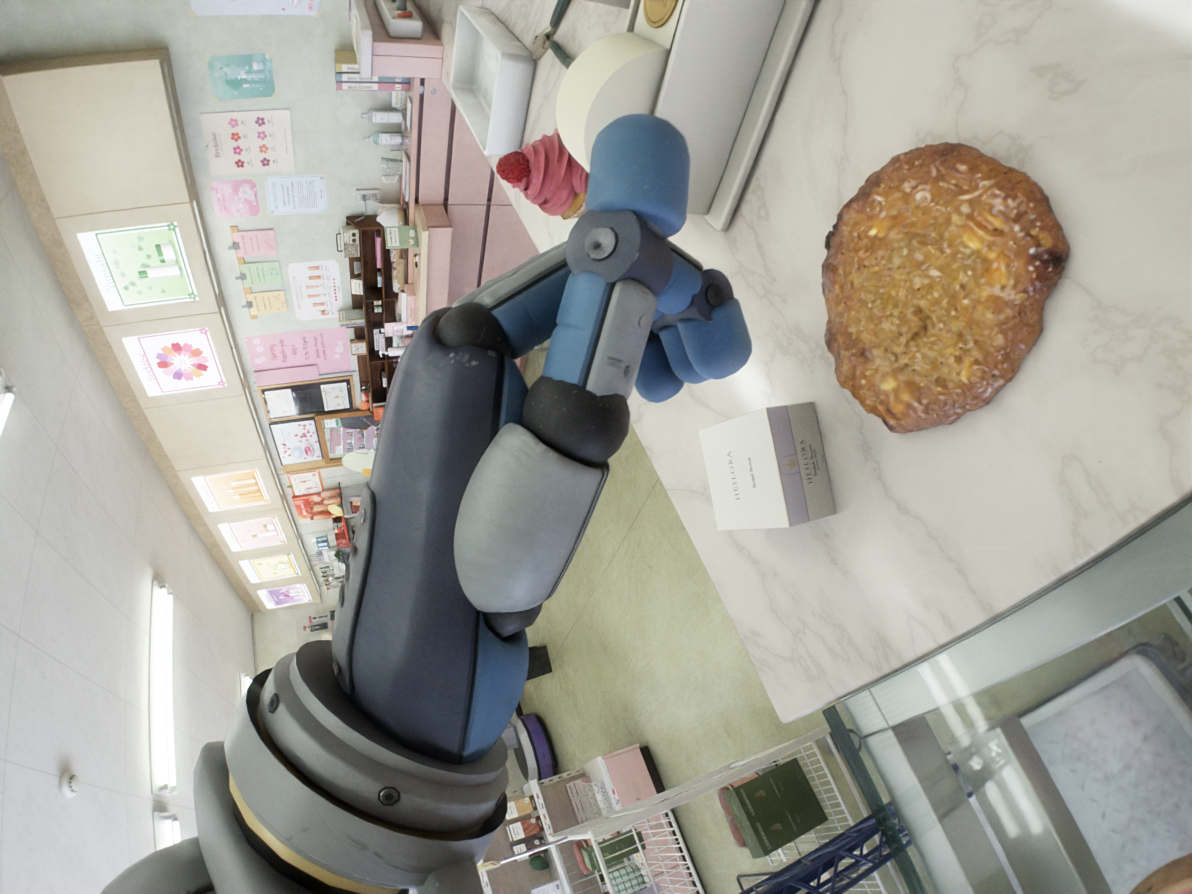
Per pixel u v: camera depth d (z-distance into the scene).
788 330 0.229
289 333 3.080
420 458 0.092
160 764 2.368
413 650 0.092
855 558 0.211
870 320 0.177
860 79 0.168
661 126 0.081
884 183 0.161
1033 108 0.119
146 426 2.985
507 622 0.099
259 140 2.174
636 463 2.318
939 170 0.143
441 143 2.195
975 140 0.137
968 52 0.130
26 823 1.304
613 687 2.914
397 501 0.094
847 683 0.221
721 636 1.896
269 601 5.105
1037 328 0.129
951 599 0.171
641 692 2.587
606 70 0.194
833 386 0.211
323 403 3.597
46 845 1.363
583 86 0.204
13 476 1.669
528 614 0.101
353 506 4.641
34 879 1.243
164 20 1.643
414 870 0.088
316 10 1.843
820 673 0.237
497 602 0.094
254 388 3.299
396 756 0.092
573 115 0.213
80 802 1.642
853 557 0.212
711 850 2.123
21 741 1.410
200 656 3.464
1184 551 0.108
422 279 2.459
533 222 0.493
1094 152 0.107
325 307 3.035
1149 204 0.099
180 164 1.959
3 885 1.102
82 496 2.207
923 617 0.183
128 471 2.791
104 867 1.647
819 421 0.221
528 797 2.376
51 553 1.865
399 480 0.094
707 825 2.134
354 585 0.099
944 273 0.148
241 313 2.851
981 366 0.143
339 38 1.966
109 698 2.095
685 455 0.320
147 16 1.604
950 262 0.145
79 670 1.901
